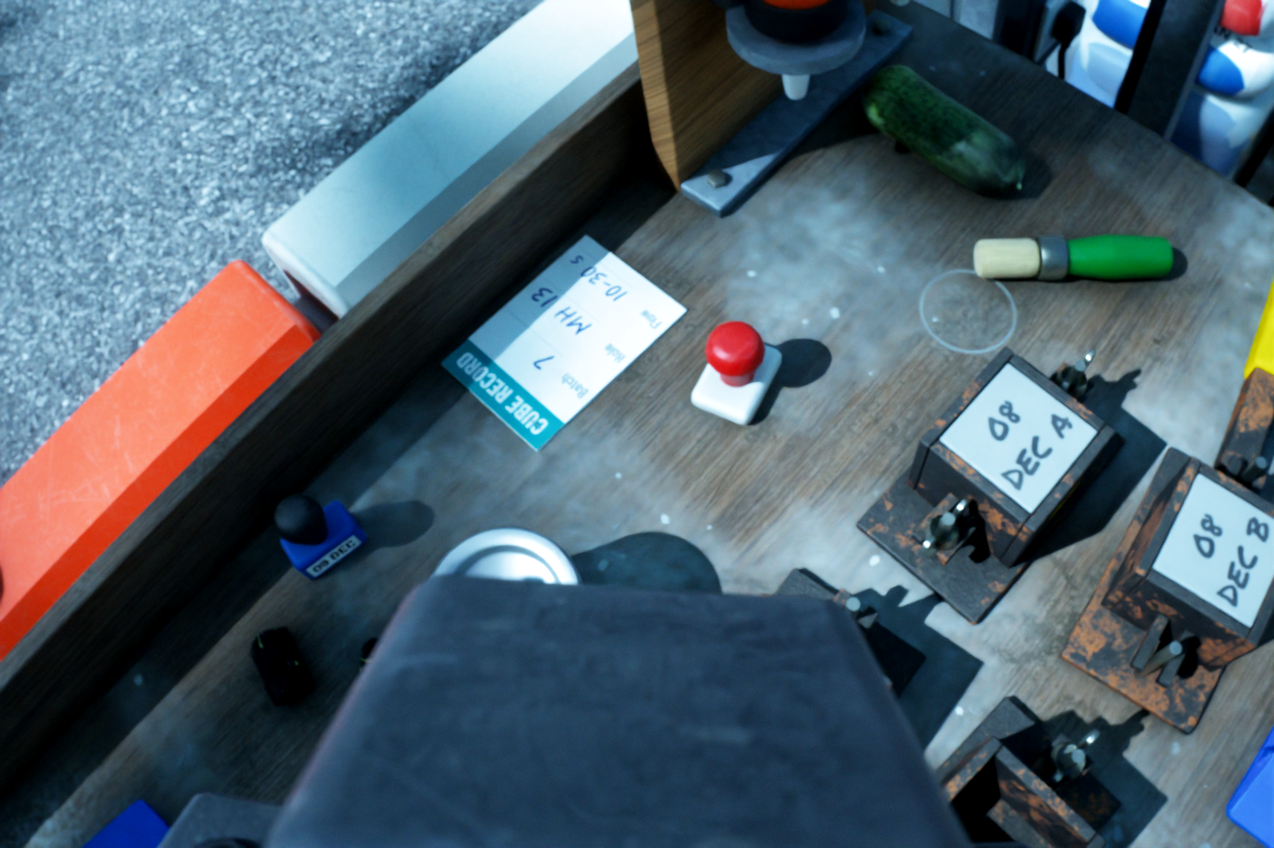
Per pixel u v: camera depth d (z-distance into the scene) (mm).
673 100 692
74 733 640
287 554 654
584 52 975
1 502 826
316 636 656
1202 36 888
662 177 782
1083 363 601
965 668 599
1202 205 727
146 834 590
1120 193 739
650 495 674
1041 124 777
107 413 853
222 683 647
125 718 642
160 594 645
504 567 580
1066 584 613
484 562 583
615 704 53
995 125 781
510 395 716
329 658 648
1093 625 592
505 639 60
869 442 673
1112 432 573
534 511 678
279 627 648
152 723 639
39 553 798
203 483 619
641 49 660
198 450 842
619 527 667
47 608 792
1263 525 535
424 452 707
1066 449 572
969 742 571
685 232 765
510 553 583
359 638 652
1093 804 544
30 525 811
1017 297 709
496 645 59
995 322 702
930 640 610
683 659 59
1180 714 559
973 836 546
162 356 873
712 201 760
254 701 639
